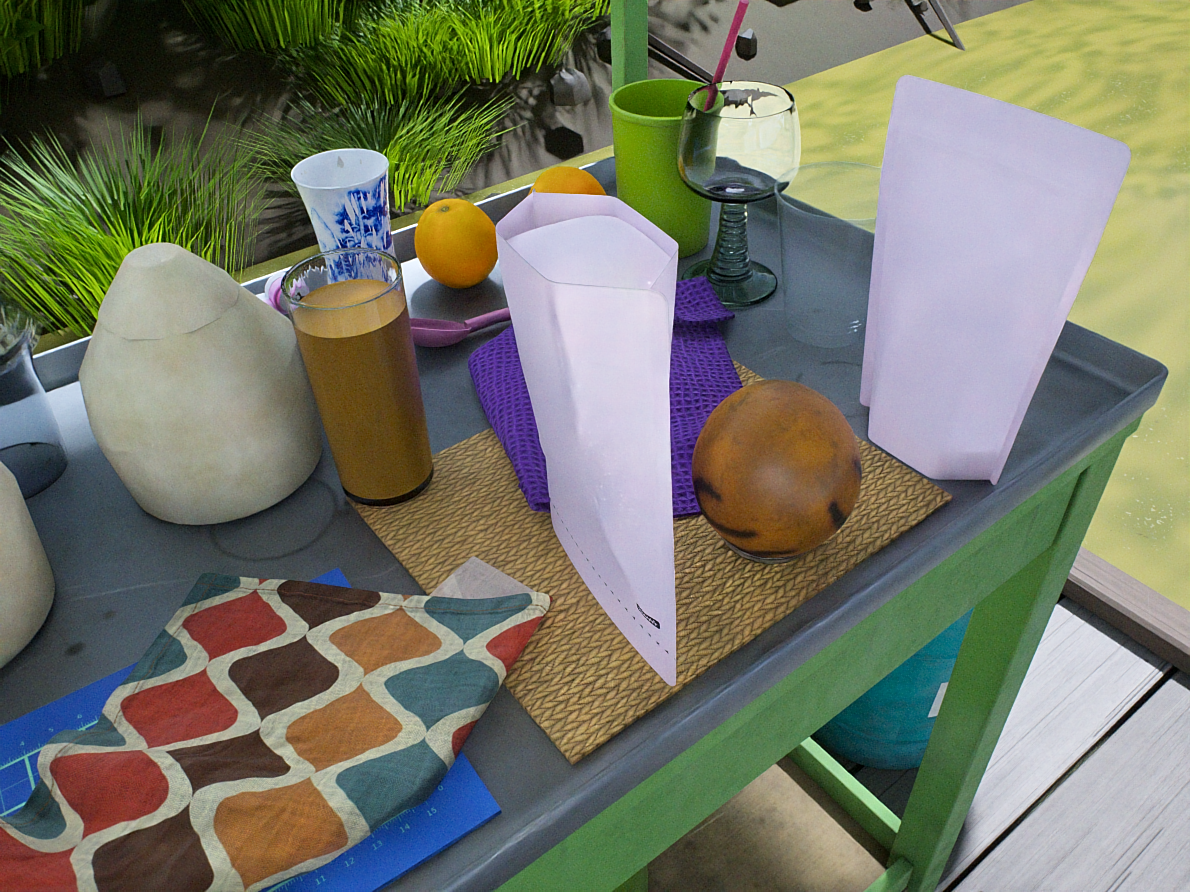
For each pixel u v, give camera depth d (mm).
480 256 715
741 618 481
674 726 409
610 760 426
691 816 504
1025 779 1281
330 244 657
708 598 492
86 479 588
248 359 512
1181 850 1198
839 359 660
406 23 4215
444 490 563
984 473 556
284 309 660
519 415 579
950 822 915
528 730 439
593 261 345
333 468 588
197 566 527
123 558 534
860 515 536
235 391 507
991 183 476
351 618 487
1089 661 1424
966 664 792
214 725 440
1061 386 628
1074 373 639
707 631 476
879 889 969
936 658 1100
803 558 512
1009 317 488
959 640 1080
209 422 501
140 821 396
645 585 421
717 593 495
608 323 339
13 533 460
